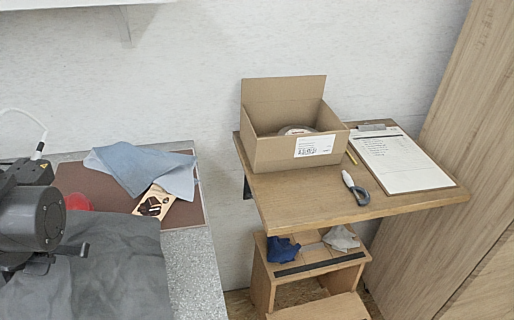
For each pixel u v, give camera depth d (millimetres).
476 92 843
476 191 876
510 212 780
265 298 1234
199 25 793
